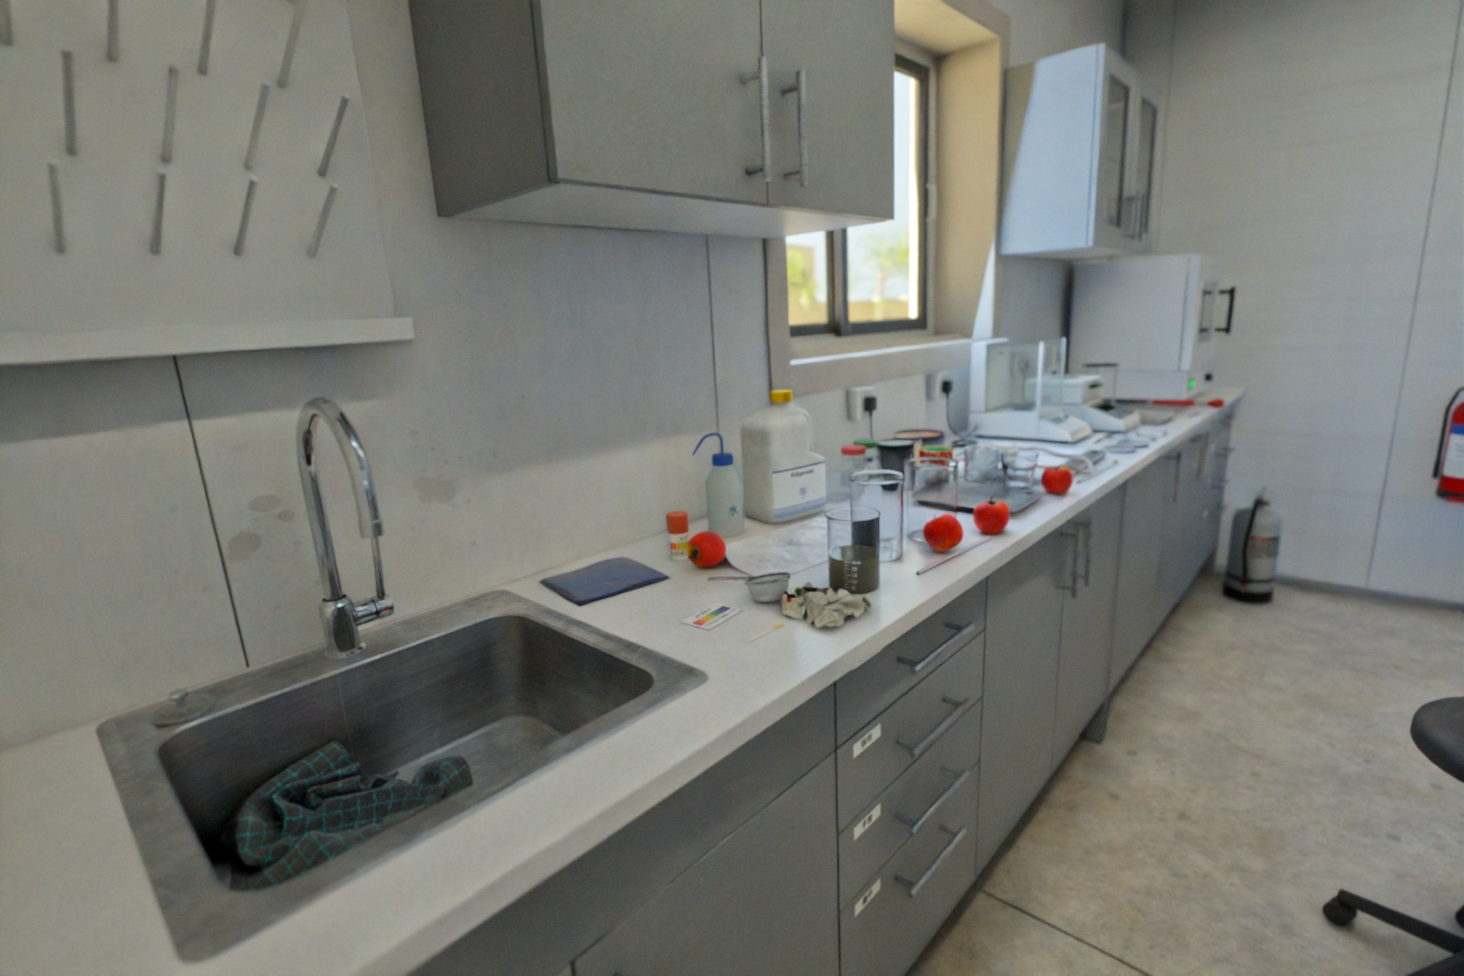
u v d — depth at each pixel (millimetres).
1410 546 2951
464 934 594
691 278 1469
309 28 906
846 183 1283
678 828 777
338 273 969
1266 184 3021
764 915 924
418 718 1015
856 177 1303
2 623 777
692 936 819
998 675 1440
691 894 808
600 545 1384
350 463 782
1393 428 2911
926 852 1287
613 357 1349
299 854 769
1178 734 2193
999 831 1572
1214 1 3003
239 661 954
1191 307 2748
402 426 1075
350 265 979
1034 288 2822
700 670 878
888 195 1388
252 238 891
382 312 1018
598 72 878
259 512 950
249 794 865
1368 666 2516
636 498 1436
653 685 851
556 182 878
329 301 965
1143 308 2858
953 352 2358
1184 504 2664
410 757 1010
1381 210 2794
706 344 1525
